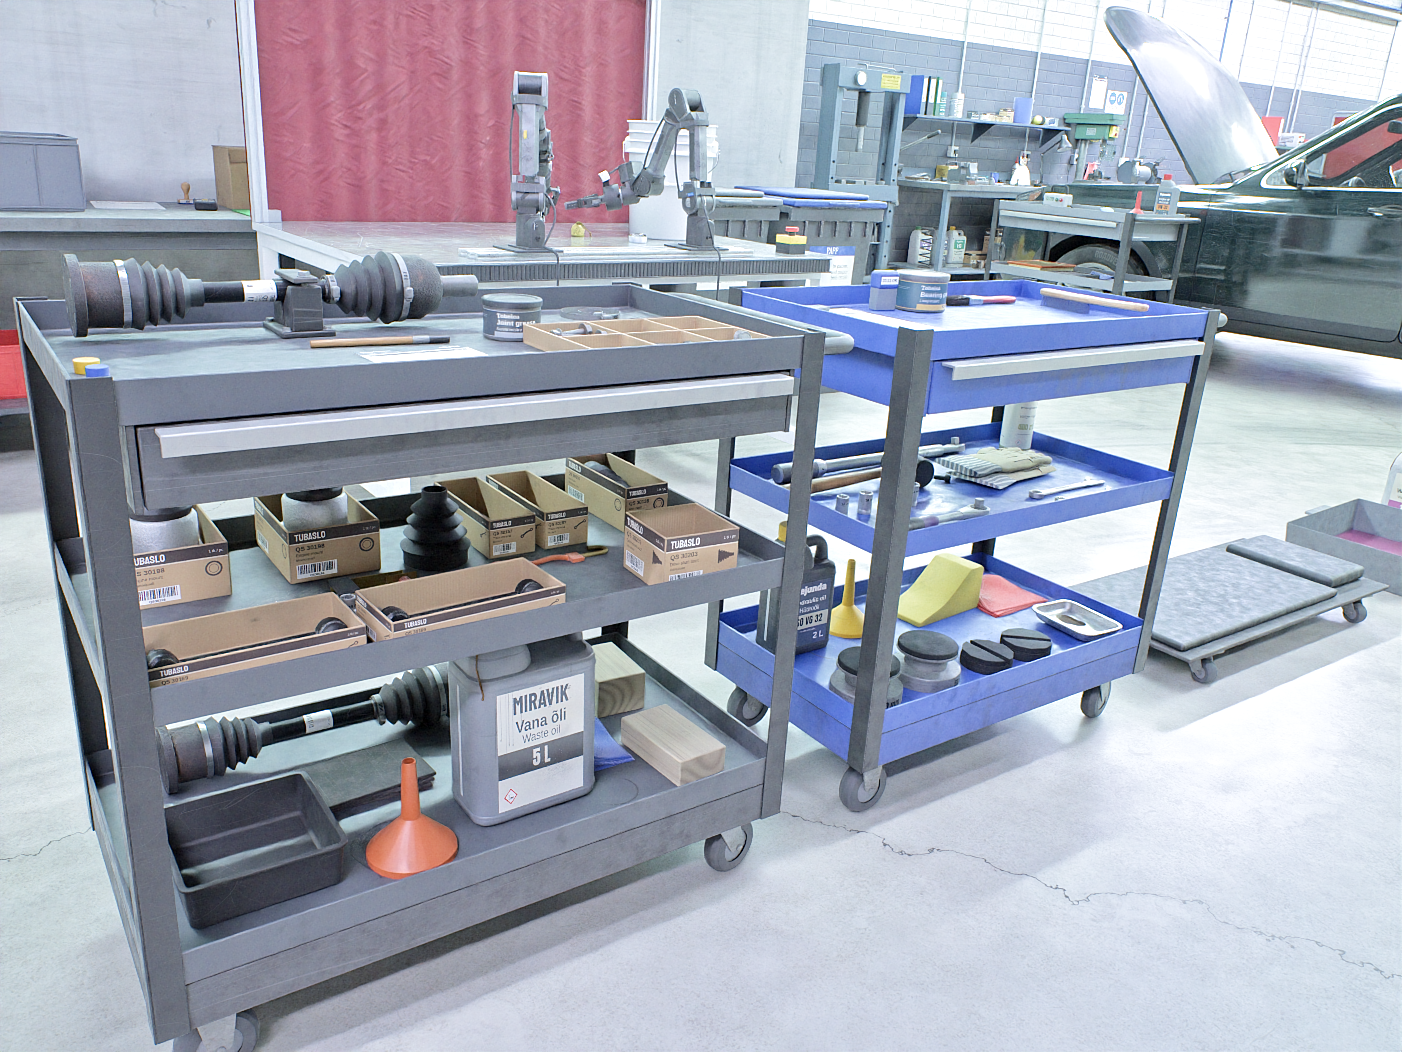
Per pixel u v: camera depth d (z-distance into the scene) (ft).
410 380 3.858
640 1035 4.801
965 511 6.369
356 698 5.939
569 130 13.102
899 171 29.143
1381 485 14.171
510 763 5.004
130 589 3.523
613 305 6.109
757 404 4.806
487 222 13.290
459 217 12.637
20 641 7.937
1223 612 8.816
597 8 12.849
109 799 5.103
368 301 4.941
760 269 10.709
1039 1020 5.021
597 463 6.200
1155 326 6.437
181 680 3.795
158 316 4.475
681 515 5.377
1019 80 32.710
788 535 5.135
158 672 3.740
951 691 6.382
